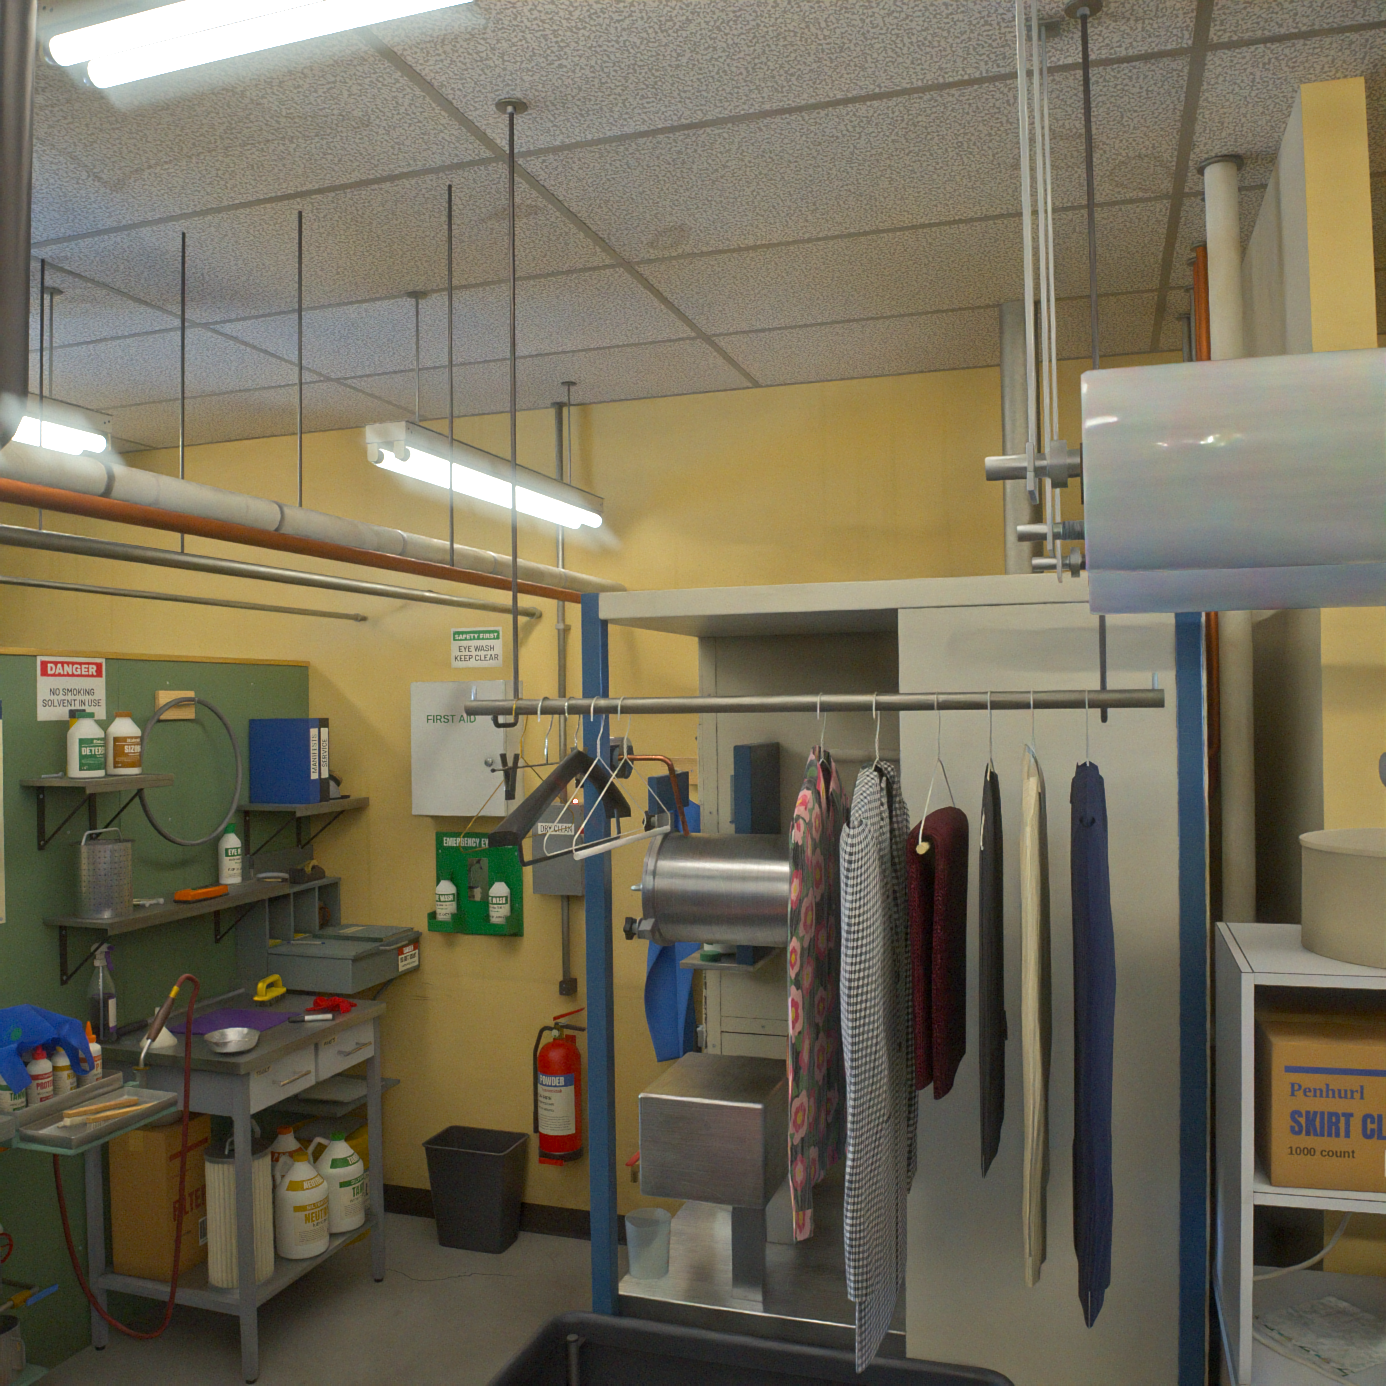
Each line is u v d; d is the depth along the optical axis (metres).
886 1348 2.148
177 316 3.151
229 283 2.917
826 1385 2.091
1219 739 2.726
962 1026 1.813
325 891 4.485
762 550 4.001
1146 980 1.979
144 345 3.398
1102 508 0.988
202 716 3.985
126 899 3.383
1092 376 1.015
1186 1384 1.950
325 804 4.189
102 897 3.330
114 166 2.258
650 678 4.120
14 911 3.256
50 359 2.919
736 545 4.029
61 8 1.679
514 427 2.064
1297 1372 1.646
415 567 2.231
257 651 4.612
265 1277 3.386
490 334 3.377
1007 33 1.859
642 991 4.124
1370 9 1.775
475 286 2.982
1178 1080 1.962
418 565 2.240
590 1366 2.228
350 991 3.970
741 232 2.667
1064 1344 2.013
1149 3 1.772
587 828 2.282
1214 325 2.310
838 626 2.592
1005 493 3.167
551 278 2.942
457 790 4.175
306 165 2.286
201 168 2.283
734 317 3.266
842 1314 2.210
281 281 2.913
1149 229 2.661
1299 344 2.122
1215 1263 1.982
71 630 4.897
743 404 4.023
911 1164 1.940
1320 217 1.996
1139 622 1.985
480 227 2.613
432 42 1.864
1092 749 2.007
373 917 4.449
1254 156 2.289
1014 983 2.044
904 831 1.890
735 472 4.031
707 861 2.384
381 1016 4.438
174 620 4.734
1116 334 3.445
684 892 2.376
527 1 1.758
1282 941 1.823
